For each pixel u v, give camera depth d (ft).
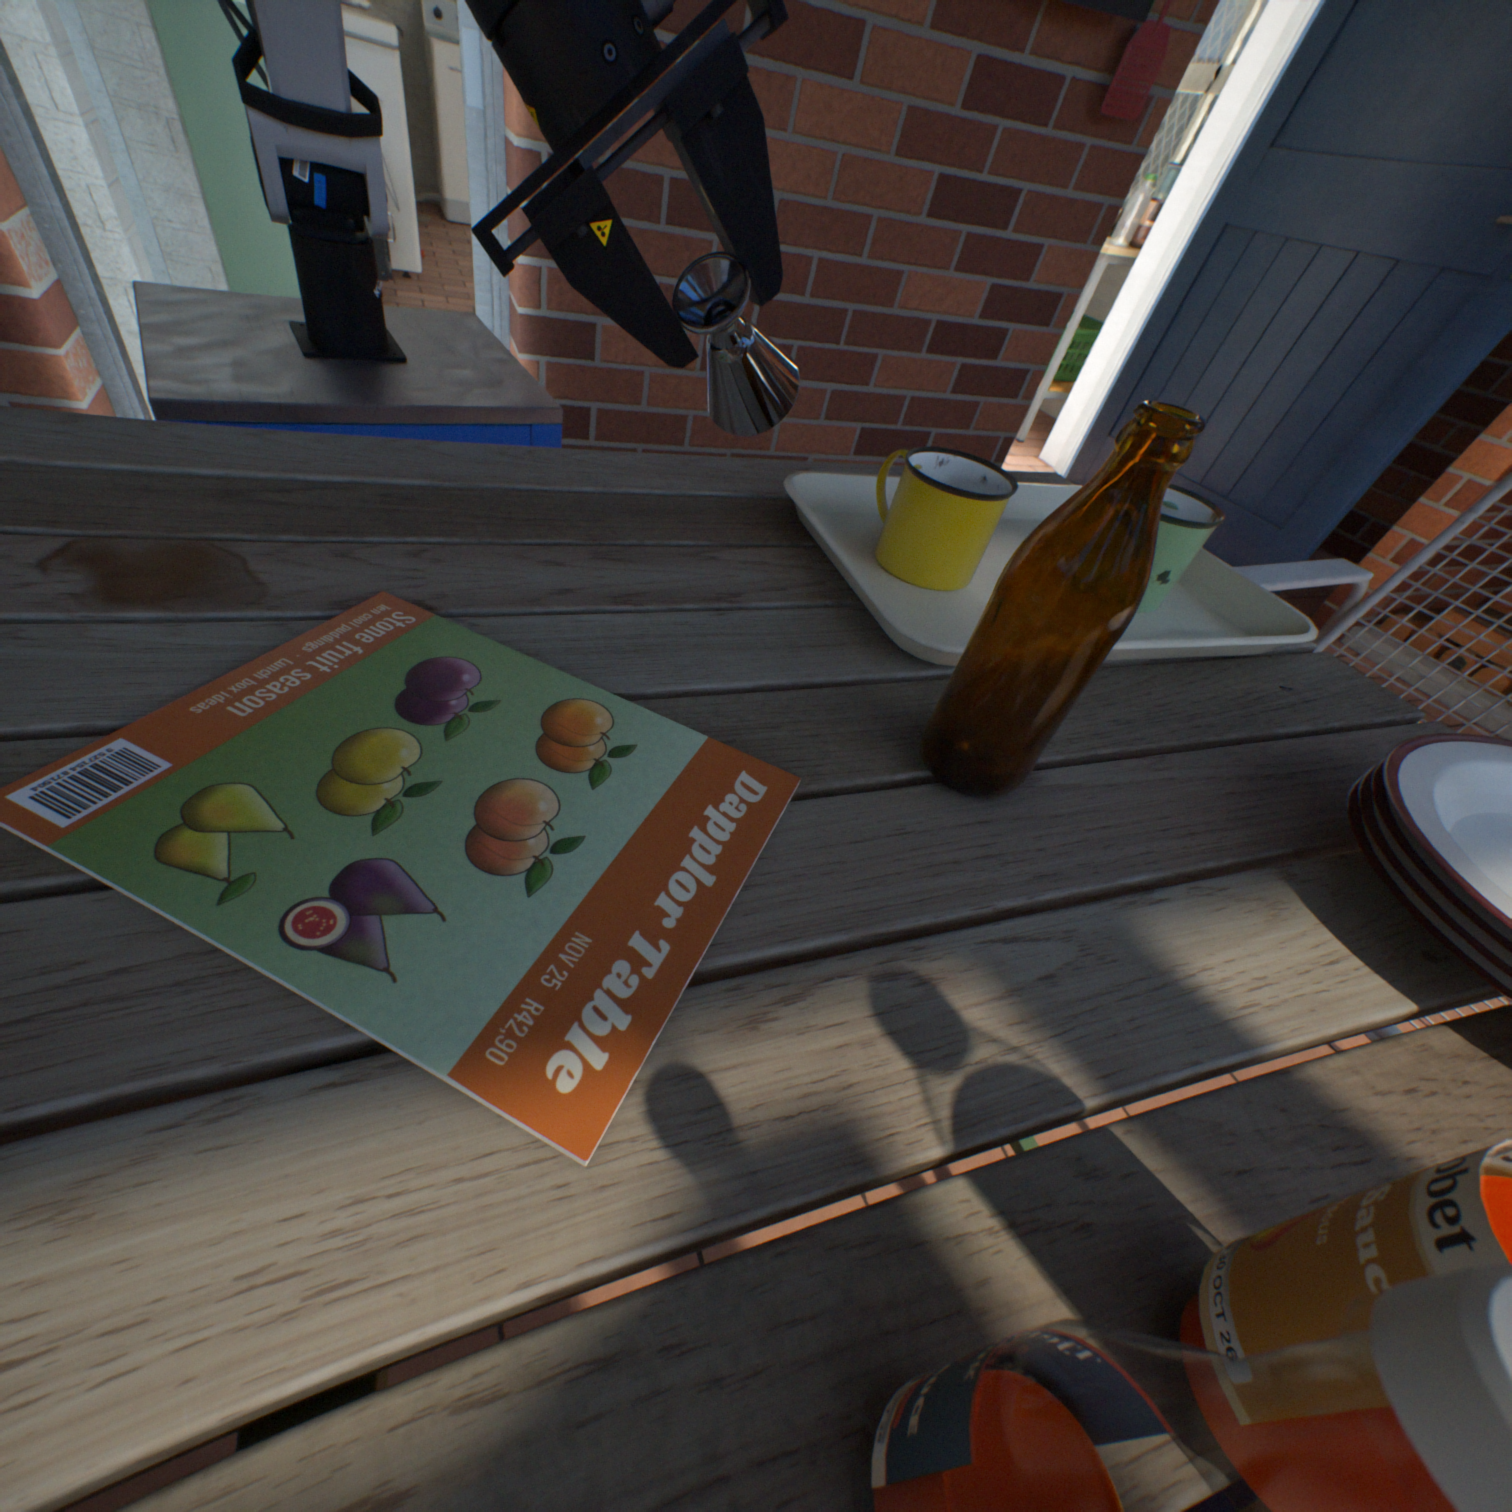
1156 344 9.052
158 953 0.872
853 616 1.739
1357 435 7.372
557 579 1.629
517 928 0.955
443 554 1.622
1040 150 5.243
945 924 1.132
